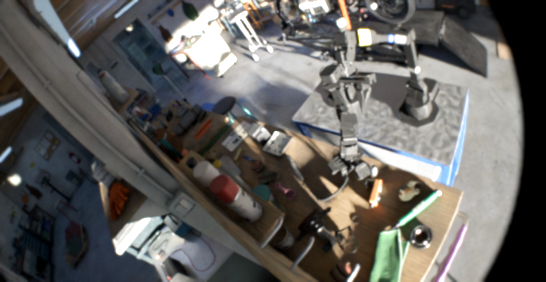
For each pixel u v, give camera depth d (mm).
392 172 829
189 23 6787
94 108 682
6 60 456
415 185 734
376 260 639
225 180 582
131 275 2435
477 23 1825
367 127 1082
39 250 3848
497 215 880
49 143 5220
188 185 591
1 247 2896
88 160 6025
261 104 3294
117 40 9278
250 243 410
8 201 4434
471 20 1918
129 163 771
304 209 960
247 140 1472
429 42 1732
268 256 411
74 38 3256
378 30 2285
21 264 2779
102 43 5525
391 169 839
